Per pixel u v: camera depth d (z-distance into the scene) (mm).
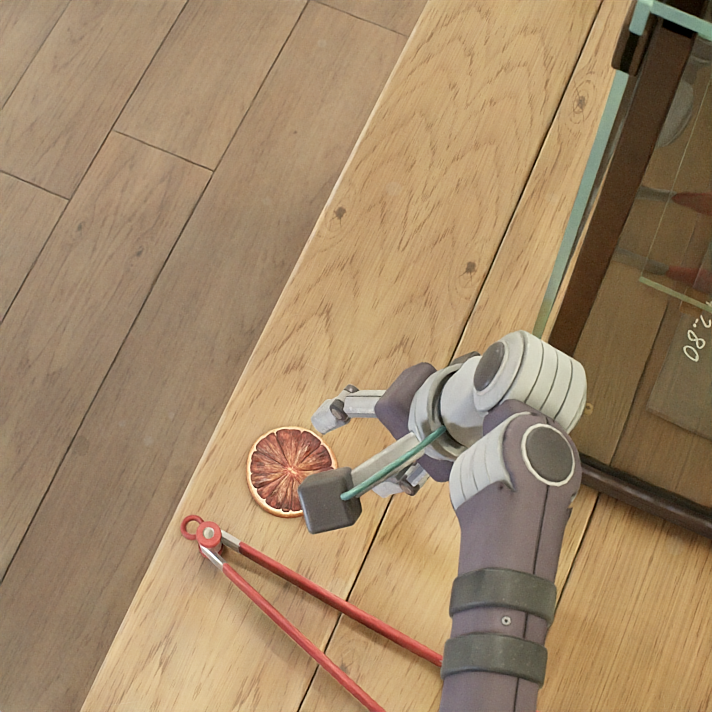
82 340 1967
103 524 1866
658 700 885
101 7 2187
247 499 926
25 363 1950
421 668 888
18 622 1809
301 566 910
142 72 2141
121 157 2082
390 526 923
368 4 2207
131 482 1891
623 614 906
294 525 921
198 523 918
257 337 1980
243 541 915
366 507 928
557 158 1036
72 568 1841
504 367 640
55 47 2154
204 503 924
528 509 597
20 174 2065
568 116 1050
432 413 709
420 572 912
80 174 2068
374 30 2188
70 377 1945
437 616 901
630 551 923
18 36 2161
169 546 912
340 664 887
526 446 606
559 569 916
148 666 881
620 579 915
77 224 2036
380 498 930
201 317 1988
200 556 910
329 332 974
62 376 1945
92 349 1962
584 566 918
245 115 2122
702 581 917
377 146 1033
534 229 1012
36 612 1815
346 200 1014
